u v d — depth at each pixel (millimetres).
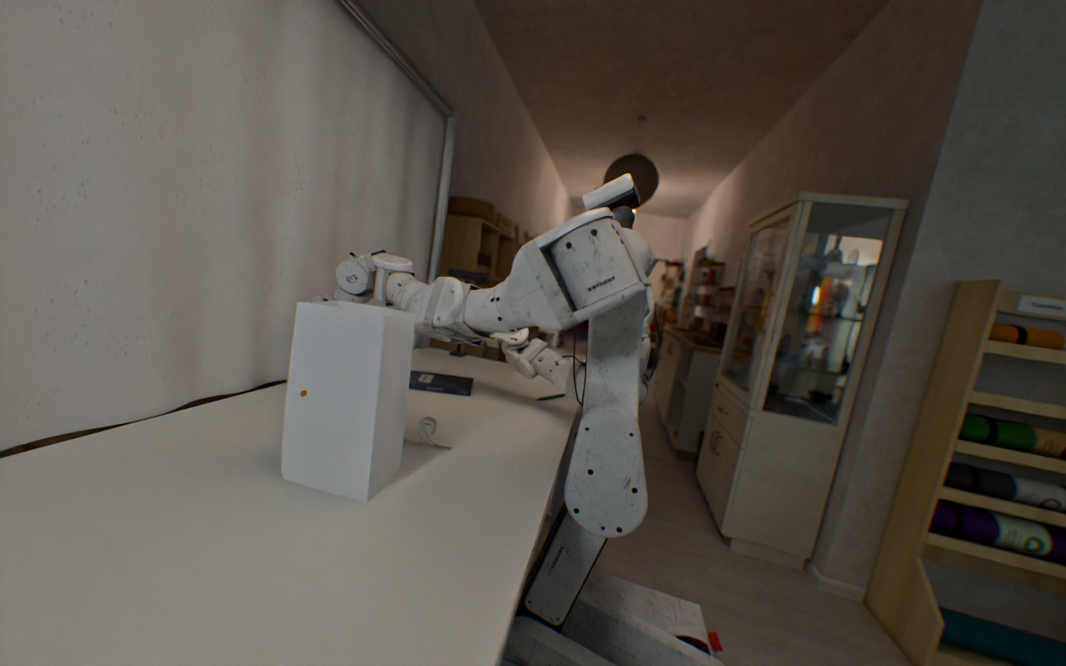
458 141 2597
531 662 783
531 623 804
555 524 832
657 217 7761
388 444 585
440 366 1391
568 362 991
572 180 6157
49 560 386
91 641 319
